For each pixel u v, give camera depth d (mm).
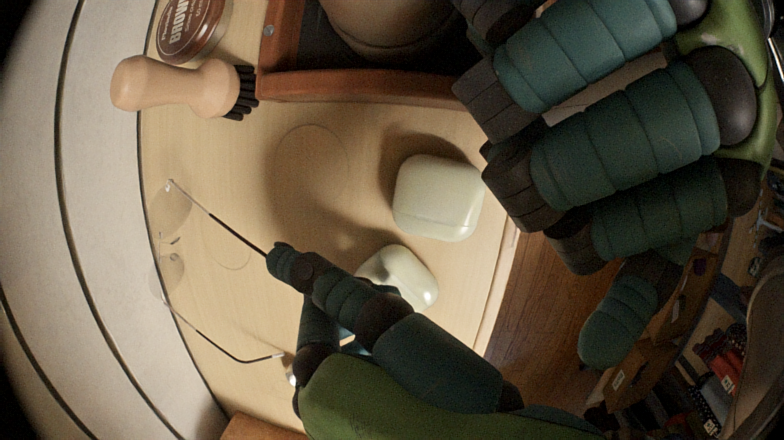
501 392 60
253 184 169
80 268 104
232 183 170
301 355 74
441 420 53
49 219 65
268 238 180
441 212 142
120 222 151
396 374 65
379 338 74
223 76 113
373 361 72
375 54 105
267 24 108
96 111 102
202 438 216
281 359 219
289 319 201
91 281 111
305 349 76
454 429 51
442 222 143
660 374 643
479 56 123
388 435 52
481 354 196
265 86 107
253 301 200
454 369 63
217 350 231
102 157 121
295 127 156
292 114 153
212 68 108
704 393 253
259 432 251
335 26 100
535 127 80
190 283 204
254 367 230
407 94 106
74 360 67
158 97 78
